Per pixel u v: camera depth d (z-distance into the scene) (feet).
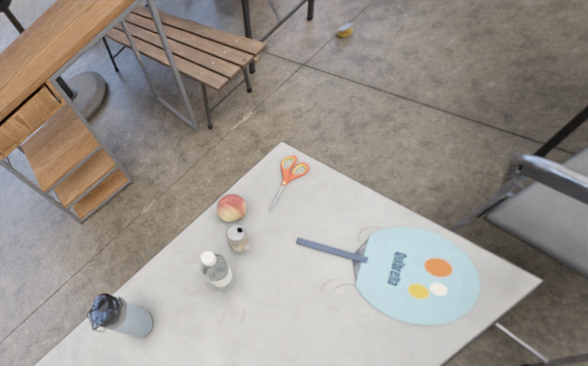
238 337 2.562
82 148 5.723
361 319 2.251
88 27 4.266
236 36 5.422
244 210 2.858
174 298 2.956
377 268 2.332
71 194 6.337
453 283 2.107
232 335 2.589
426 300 2.130
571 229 2.523
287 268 2.622
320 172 2.847
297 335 2.384
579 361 2.732
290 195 2.881
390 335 2.141
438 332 2.041
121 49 8.574
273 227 2.824
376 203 2.531
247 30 5.753
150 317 2.895
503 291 1.988
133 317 2.534
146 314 2.834
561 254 2.491
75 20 4.552
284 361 2.350
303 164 2.931
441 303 2.090
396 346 2.103
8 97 4.457
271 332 2.471
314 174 2.864
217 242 3.004
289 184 2.931
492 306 1.981
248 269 2.763
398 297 2.204
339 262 2.469
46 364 3.278
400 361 2.062
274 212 2.879
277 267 2.661
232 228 2.667
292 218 2.782
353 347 2.203
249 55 5.085
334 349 2.246
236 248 2.739
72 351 3.205
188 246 3.126
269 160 3.133
